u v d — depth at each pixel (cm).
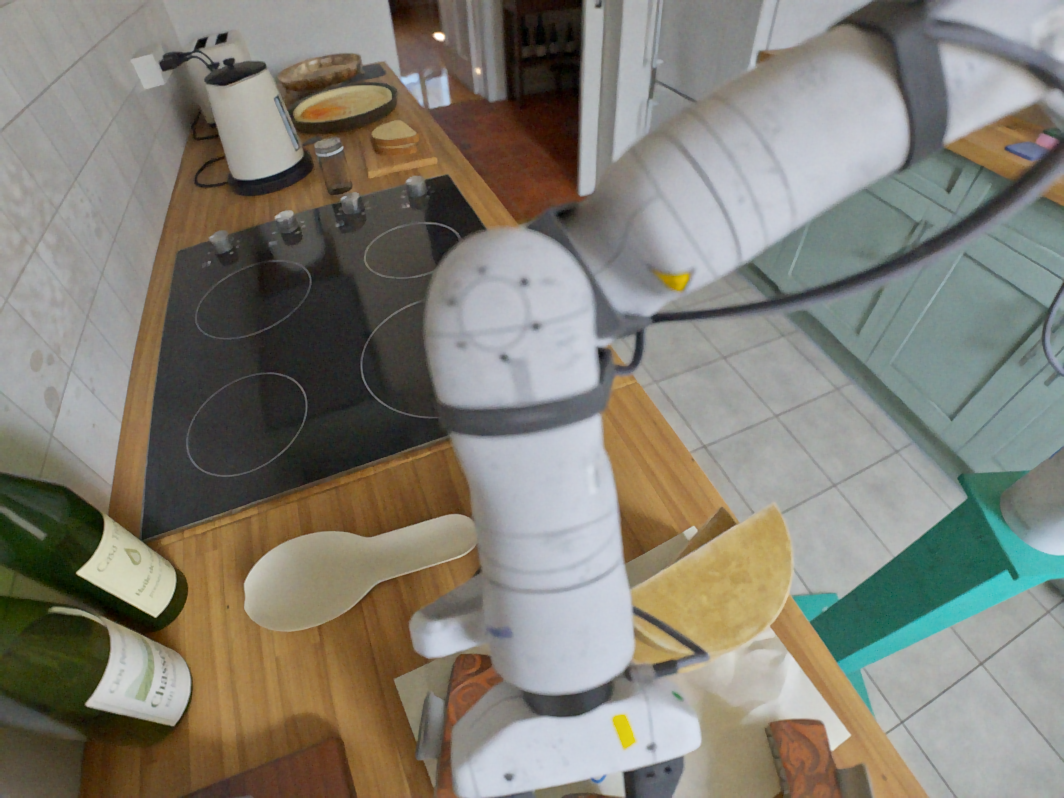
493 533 22.5
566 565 21.7
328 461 52.5
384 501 49.9
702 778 33.6
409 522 48.4
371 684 38.9
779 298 21.0
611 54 203.0
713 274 20.8
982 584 55.3
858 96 16.6
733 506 146.8
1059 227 96.5
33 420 42.0
